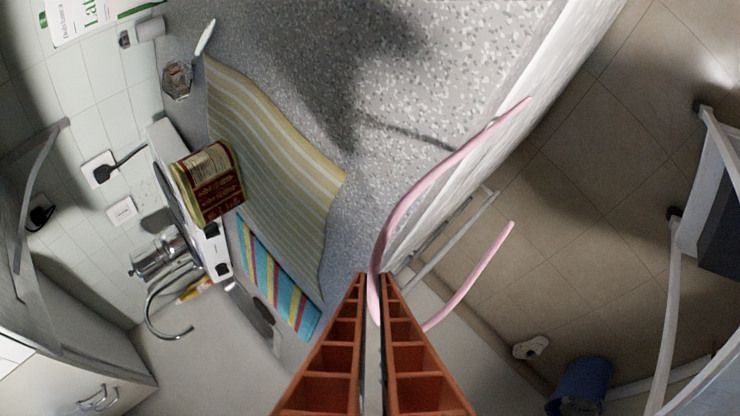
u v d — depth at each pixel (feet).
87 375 1.753
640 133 2.469
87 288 2.491
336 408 0.258
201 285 4.248
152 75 1.816
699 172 1.696
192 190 1.249
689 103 1.942
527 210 3.898
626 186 2.812
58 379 1.415
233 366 4.014
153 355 3.665
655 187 2.554
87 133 1.638
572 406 3.805
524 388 4.937
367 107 0.706
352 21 0.608
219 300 4.495
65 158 1.575
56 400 1.489
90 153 1.756
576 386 3.716
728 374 0.564
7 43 0.759
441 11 0.477
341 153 0.850
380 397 4.352
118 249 2.623
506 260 4.518
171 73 1.357
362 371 0.266
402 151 0.701
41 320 0.959
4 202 1.011
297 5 0.683
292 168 1.061
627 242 3.038
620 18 2.086
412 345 0.303
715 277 2.222
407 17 0.525
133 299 3.347
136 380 2.752
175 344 3.887
